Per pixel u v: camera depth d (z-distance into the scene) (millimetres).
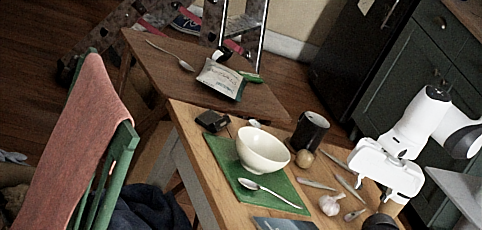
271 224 2550
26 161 3763
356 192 2928
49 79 4355
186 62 3366
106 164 2383
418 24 4992
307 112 2988
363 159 2730
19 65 4336
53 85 4328
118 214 2668
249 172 2734
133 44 3291
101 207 2382
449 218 4609
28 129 3951
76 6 5102
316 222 2691
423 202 4654
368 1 5364
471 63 4605
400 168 2736
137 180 3783
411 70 4961
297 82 5622
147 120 3246
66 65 4387
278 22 5746
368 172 2746
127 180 3753
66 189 2471
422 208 4650
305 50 5873
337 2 5784
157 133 3690
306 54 5889
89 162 2409
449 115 2715
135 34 3363
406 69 4995
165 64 3278
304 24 5800
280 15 5726
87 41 4323
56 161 2548
